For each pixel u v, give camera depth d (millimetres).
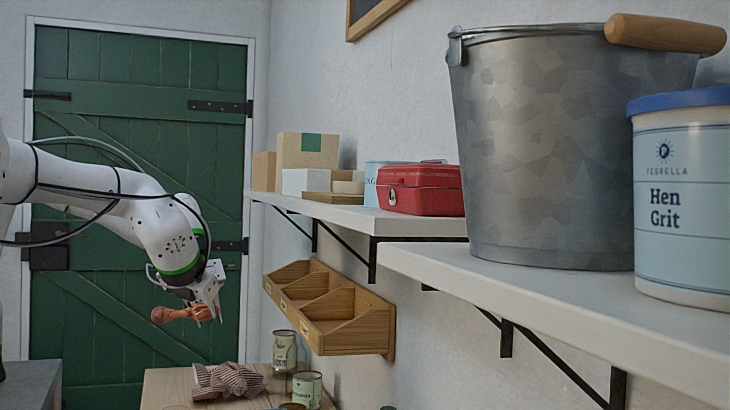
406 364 1189
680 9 565
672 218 325
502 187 466
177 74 2913
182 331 2975
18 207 2724
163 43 2889
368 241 1434
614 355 284
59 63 2765
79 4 2757
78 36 2782
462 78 488
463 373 960
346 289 1473
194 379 1801
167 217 1283
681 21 404
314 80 2026
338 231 1692
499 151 463
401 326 1219
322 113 1906
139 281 2907
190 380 1791
